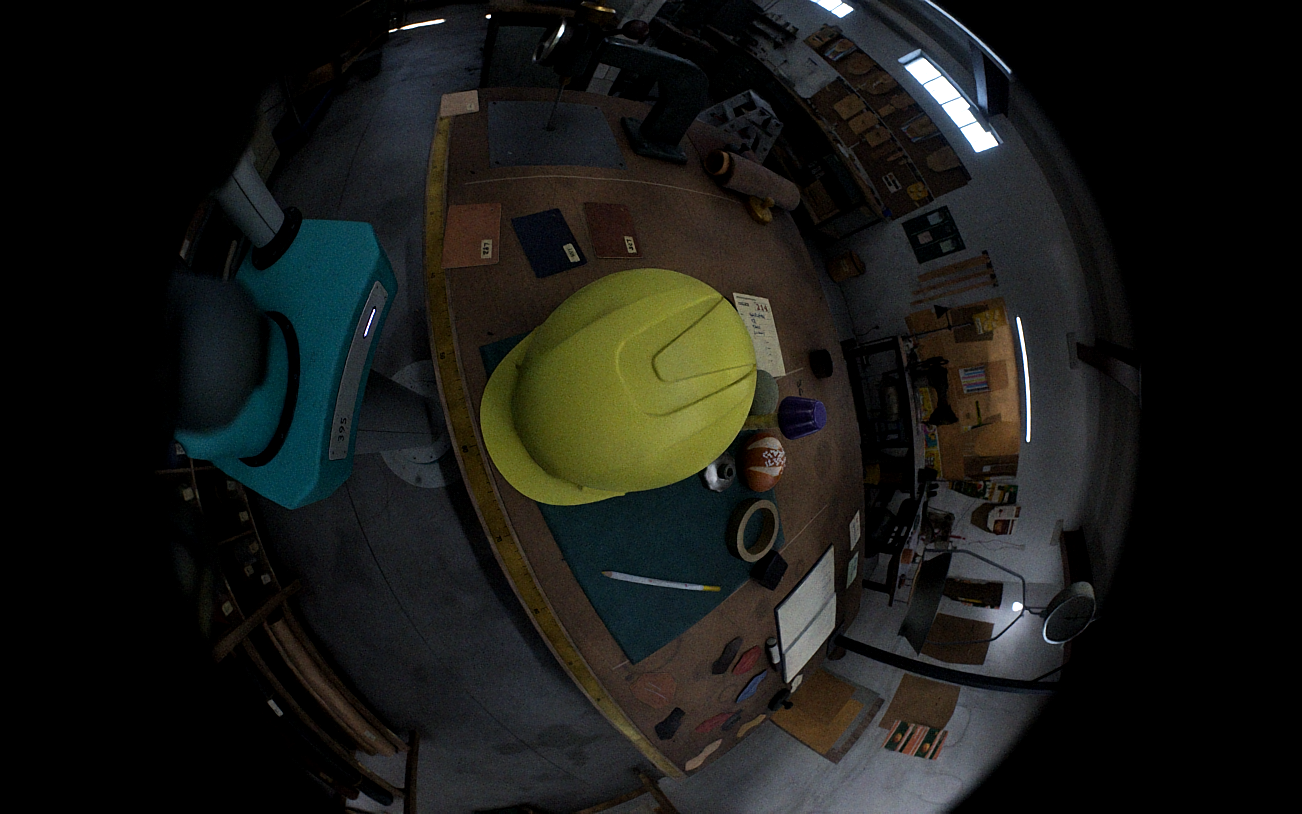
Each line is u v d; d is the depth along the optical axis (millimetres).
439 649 746
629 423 163
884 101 985
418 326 880
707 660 359
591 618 288
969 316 1398
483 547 934
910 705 772
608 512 312
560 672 977
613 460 172
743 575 401
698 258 413
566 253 312
